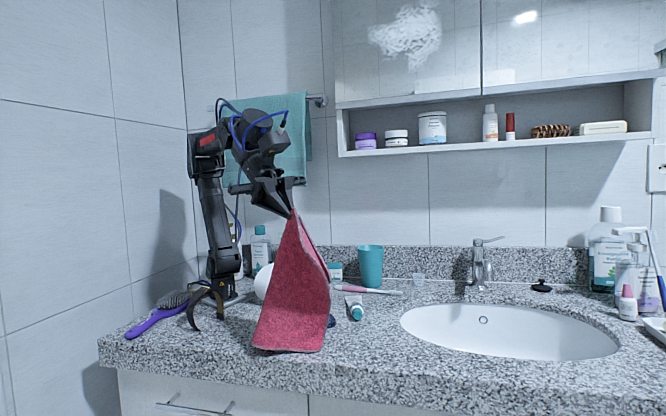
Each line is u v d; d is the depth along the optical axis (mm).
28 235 691
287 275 619
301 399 630
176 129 1132
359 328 713
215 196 904
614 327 664
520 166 923
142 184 984
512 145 820
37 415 699
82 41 815
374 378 566
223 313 784
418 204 1004
